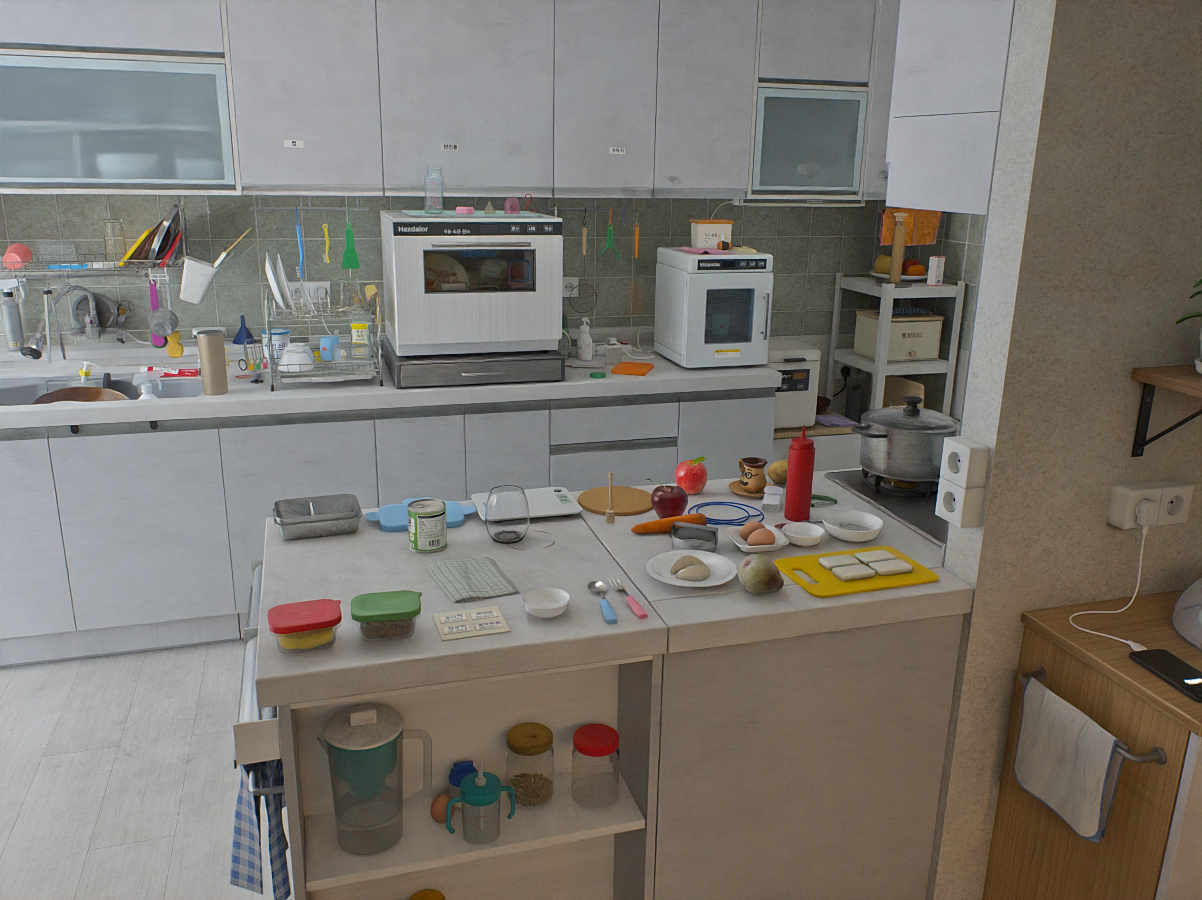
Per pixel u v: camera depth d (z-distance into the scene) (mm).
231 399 3041
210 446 3066
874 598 1736
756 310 3574
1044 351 1687
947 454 1775
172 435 3023
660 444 3539
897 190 1943
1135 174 1641
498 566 1834
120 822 2419
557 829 1713
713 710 1715
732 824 1799
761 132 3684
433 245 3073
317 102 3208
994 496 1742
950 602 1780
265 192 3251
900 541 2000
